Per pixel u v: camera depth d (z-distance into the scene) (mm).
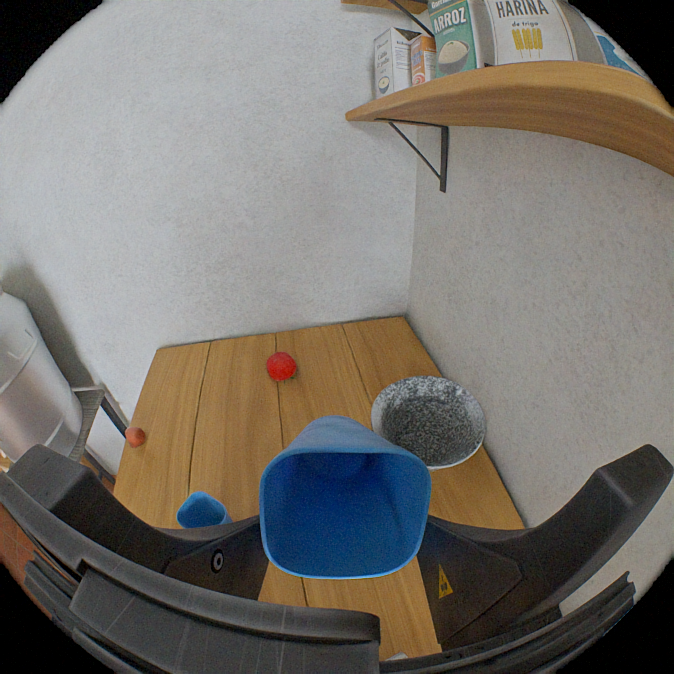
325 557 106
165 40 304
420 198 643
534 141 262
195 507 332
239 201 601
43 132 305
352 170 607
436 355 702
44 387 485
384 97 294
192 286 692
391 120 425
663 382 141
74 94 289
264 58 408
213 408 583
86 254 558
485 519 364
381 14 358
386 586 297
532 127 224
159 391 617
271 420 561
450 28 173
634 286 177
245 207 612
